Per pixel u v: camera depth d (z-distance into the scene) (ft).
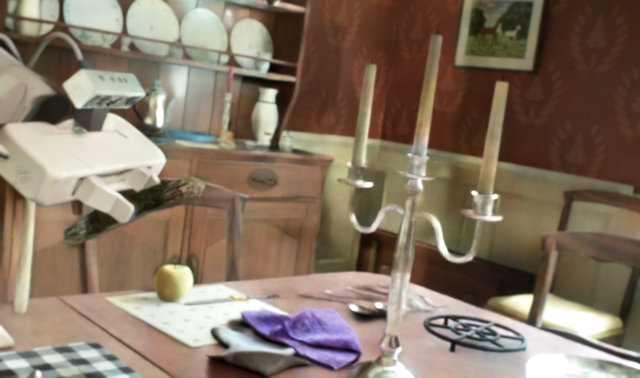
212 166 9.590
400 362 4.105
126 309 4.356
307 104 12.679
